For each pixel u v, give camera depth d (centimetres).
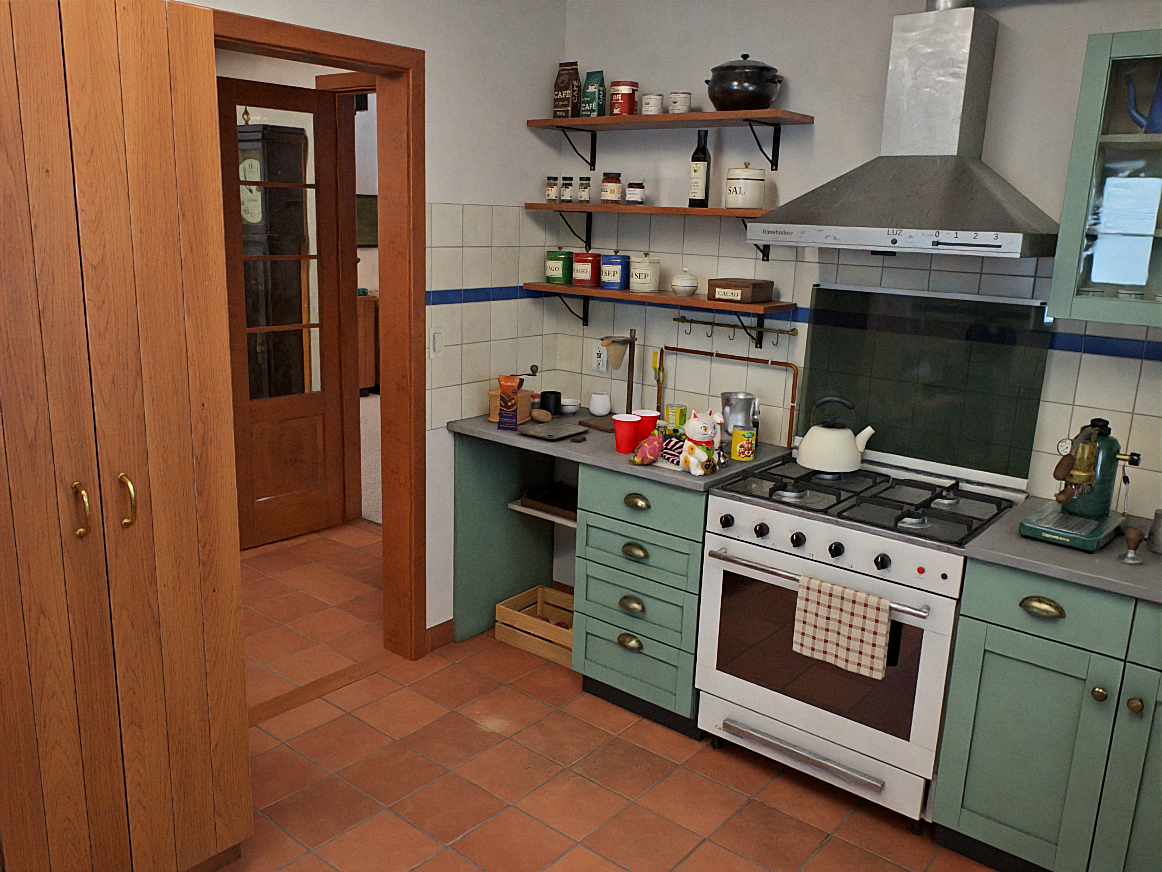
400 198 322.3
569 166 374.7
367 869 246.1
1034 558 228.5
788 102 312.9
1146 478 263.7
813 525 265.1
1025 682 235.3
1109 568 223.6
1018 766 239.7
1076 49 258.3
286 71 479.4
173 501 209.0
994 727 242.0
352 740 304.9
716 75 303.6
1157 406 259.3
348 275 489.0
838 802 281.4
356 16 292.9
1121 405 264.8
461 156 335.7
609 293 341.5
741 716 290.2
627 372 372.5
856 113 299.2
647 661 312.0
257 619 390.6
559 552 411.1
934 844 263.8
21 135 173.5
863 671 254.8
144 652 209.9
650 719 323.3
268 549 469.4
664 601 303.6
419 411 339.1
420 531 349.8
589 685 339.0
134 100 187.9
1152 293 253.4
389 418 344.5
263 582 428.6
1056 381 274.5
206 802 229.2
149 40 188.1
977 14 255.2
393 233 327.4
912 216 250.1
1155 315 228.0
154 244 195.9
